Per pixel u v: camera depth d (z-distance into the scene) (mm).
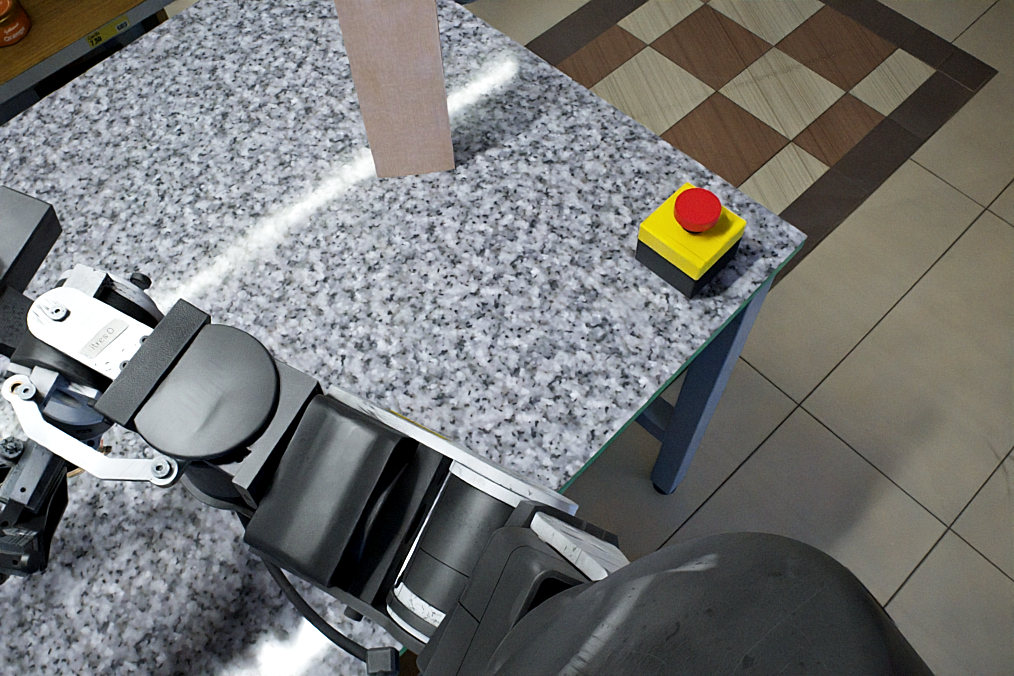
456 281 786
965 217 1657
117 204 845
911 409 1459
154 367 355
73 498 692
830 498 1386
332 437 354
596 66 1893
